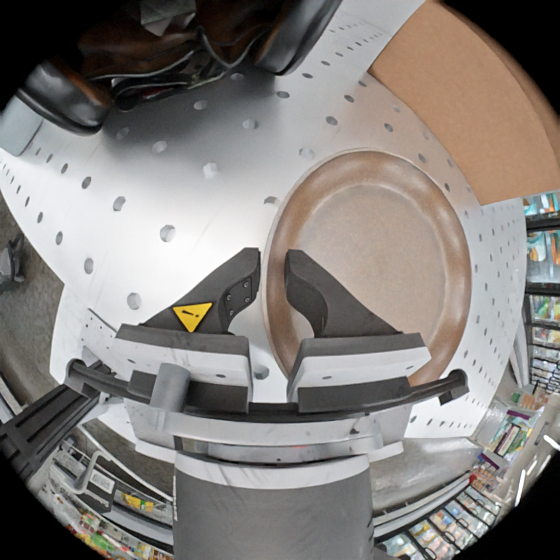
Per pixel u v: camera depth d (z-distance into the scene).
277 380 0.133
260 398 0.131
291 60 0.086
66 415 0.142
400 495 1.277
